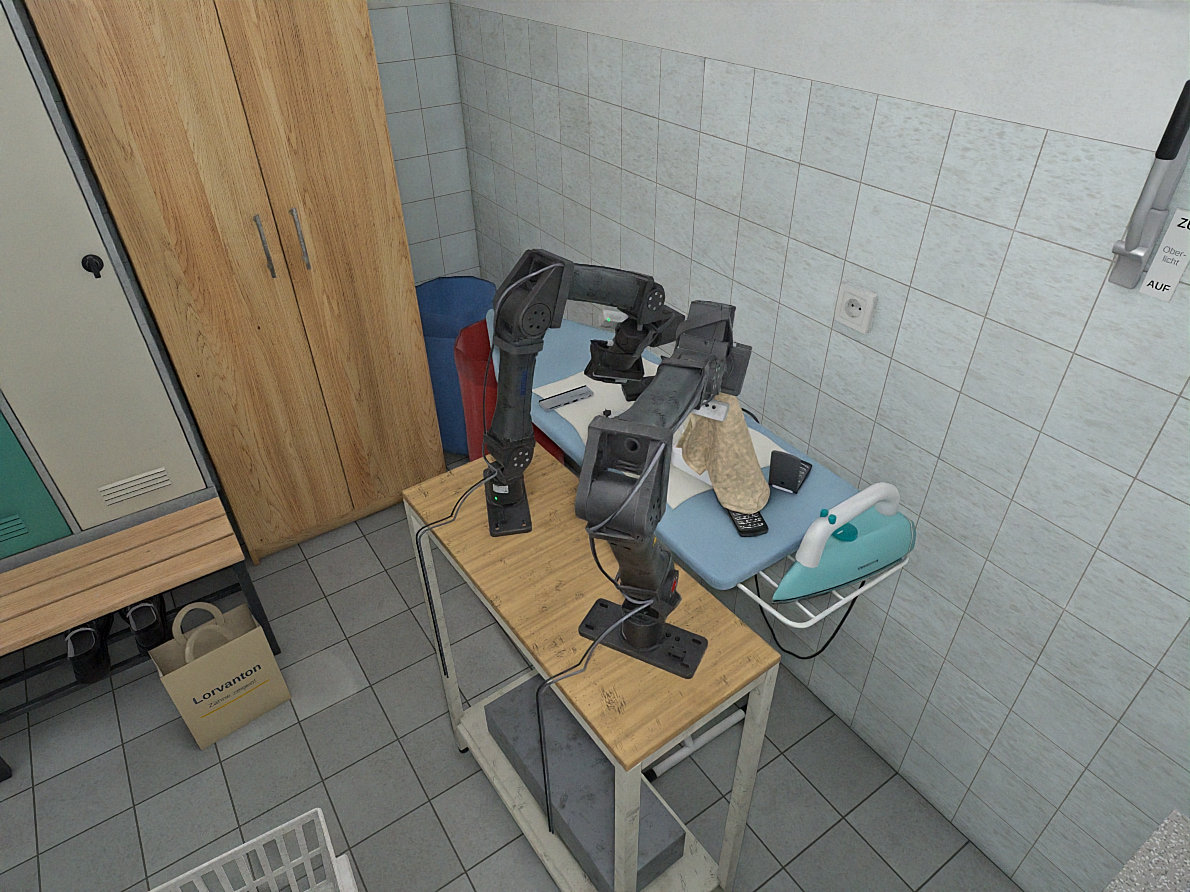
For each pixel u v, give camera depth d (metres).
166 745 1.965
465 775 1.885
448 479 1.450
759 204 1.602
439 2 2.406
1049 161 1.097
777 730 1.974
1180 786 1.266
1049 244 1.137
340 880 1.463
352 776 1.888
